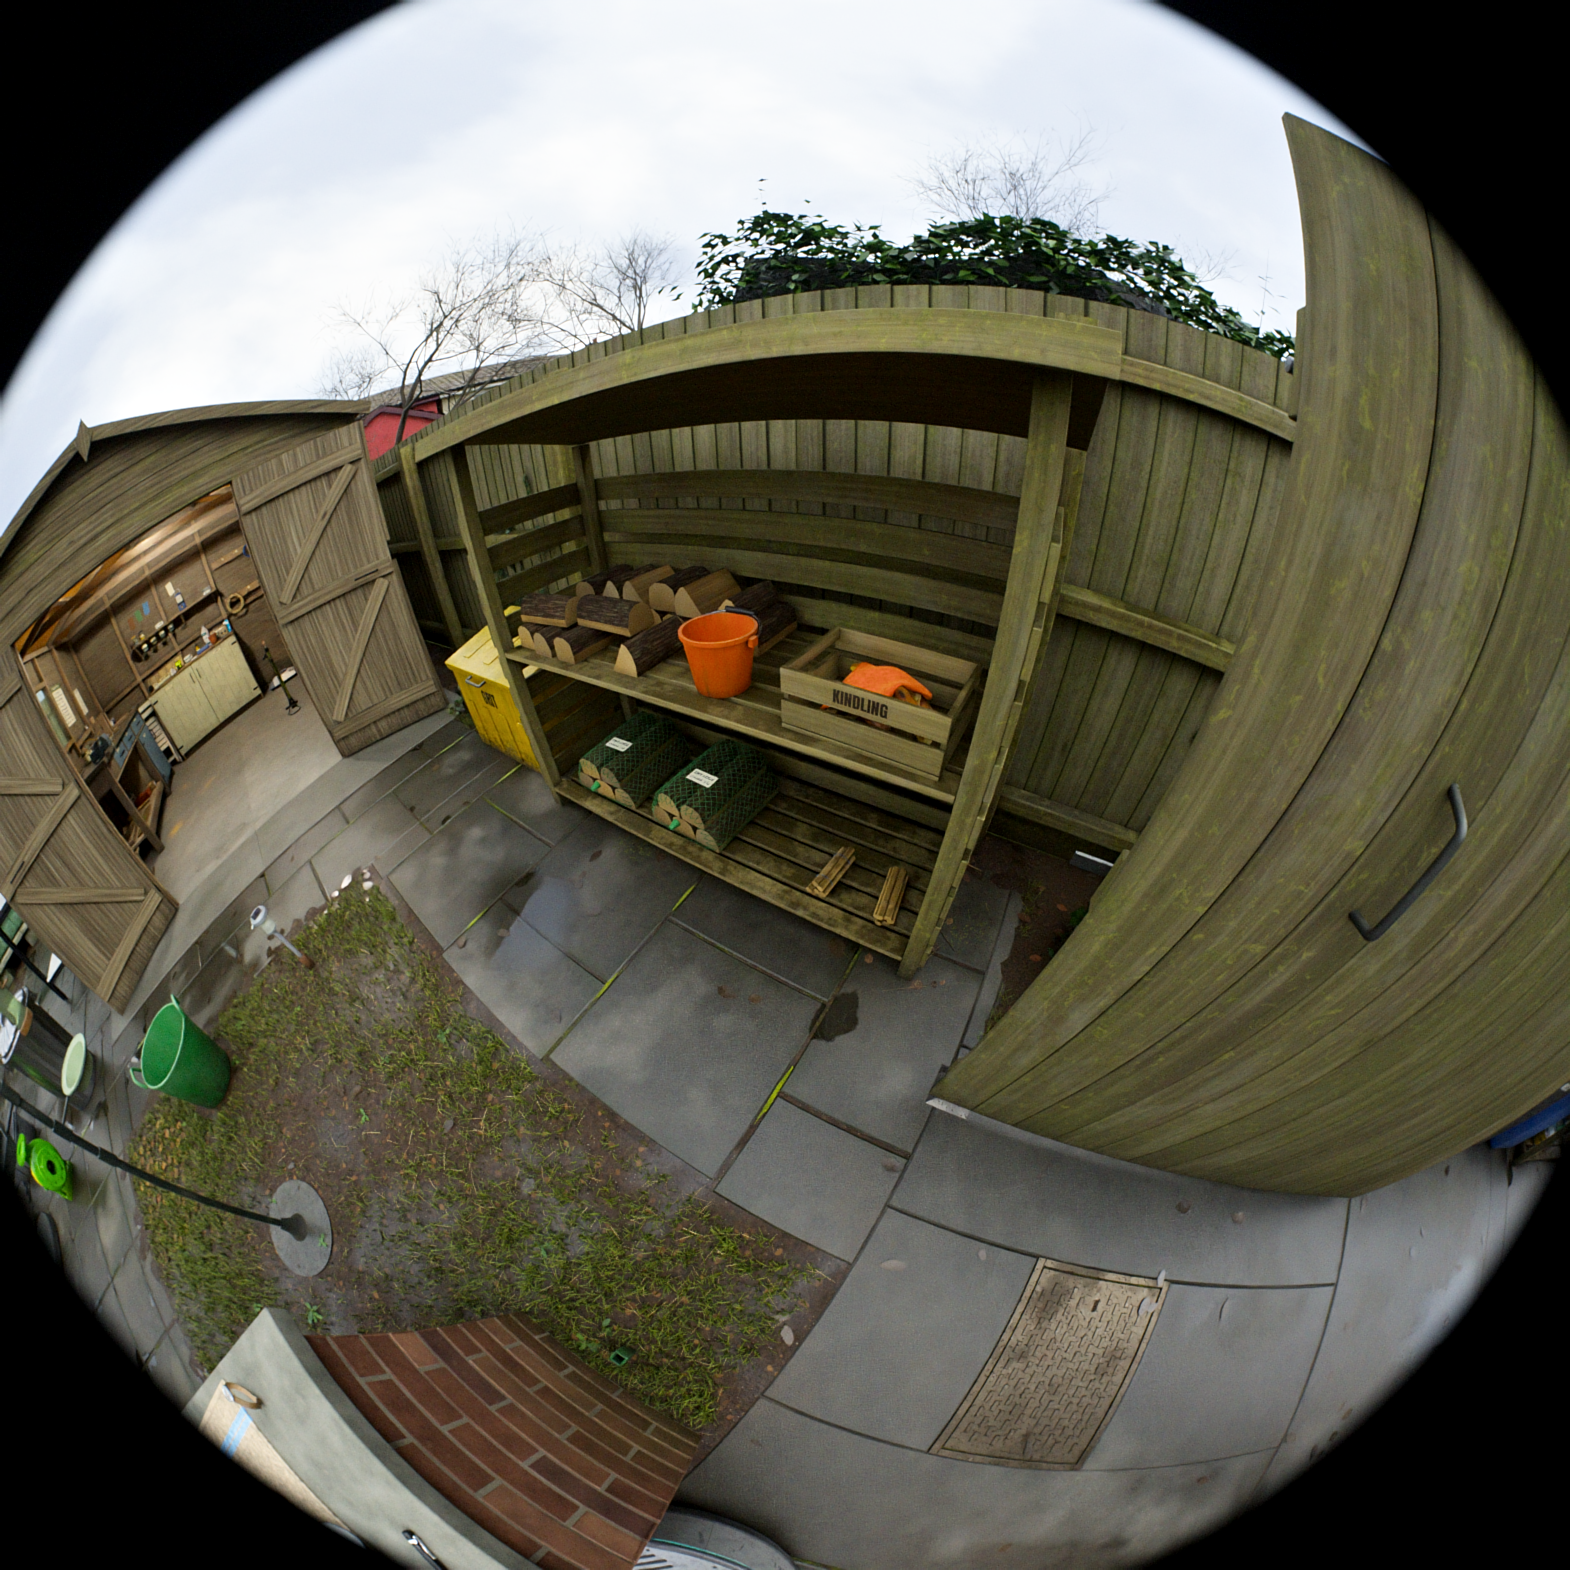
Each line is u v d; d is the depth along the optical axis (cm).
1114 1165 83.4
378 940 141.1
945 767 96.1
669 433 143.4
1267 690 24.8
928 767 90.5
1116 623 106.8
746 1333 62.6
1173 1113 59.2
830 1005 131.0
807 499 120.3
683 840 166.3
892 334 40.4
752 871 155.5
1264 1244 46.2
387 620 214.0
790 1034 124.5
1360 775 21.3
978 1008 126.2
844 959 142.1
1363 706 19.1
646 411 97.6
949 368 52.2
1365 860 23.2
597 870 170.2
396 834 183.9
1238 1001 40.0
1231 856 33.3
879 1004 130.1
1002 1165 90.7
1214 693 102.3
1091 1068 63.7
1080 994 55.2
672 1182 92.6
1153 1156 72.0
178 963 108.5
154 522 75.0
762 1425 42.0
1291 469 15.7
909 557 116.6
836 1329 62.8
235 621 292.5
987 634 135.0
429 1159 86.9
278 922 139.9
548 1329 57.3
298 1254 47.1
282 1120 79.5
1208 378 57.2
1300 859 28.4
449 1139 92.3
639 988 135.4
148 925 105.5
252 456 112.1
